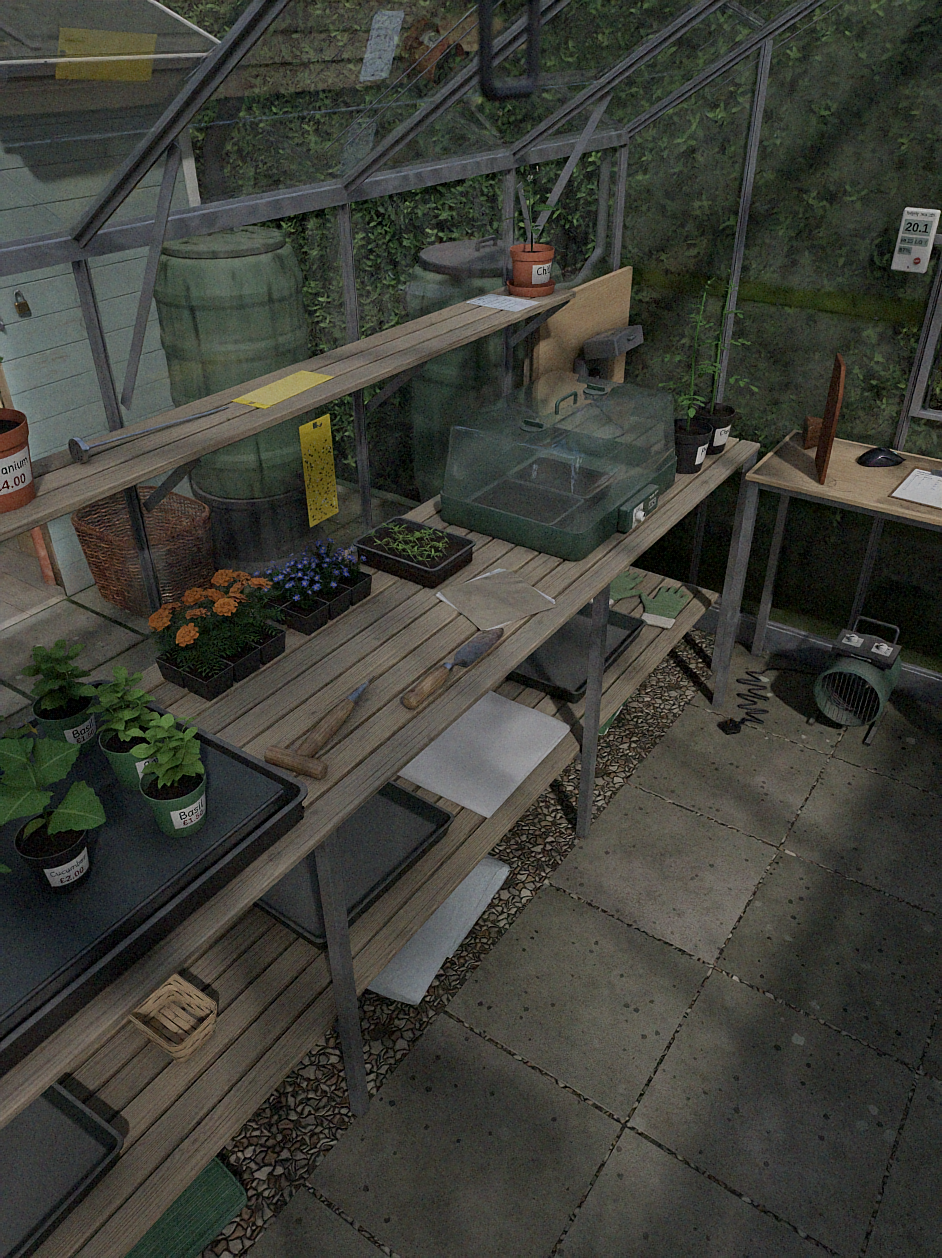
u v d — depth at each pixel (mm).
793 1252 1654
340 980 1629
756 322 2980
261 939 1867
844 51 2516
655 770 2715
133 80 2921
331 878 1488
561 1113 1868
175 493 3531
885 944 2202
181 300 3098
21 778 1206
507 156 2269
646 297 3172
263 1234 1685
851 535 3115
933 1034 2007
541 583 2048
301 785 1426
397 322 3859
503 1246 1666
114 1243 1404
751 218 2881
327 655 1835
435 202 3478
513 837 2501
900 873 2384
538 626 1904
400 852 2055
